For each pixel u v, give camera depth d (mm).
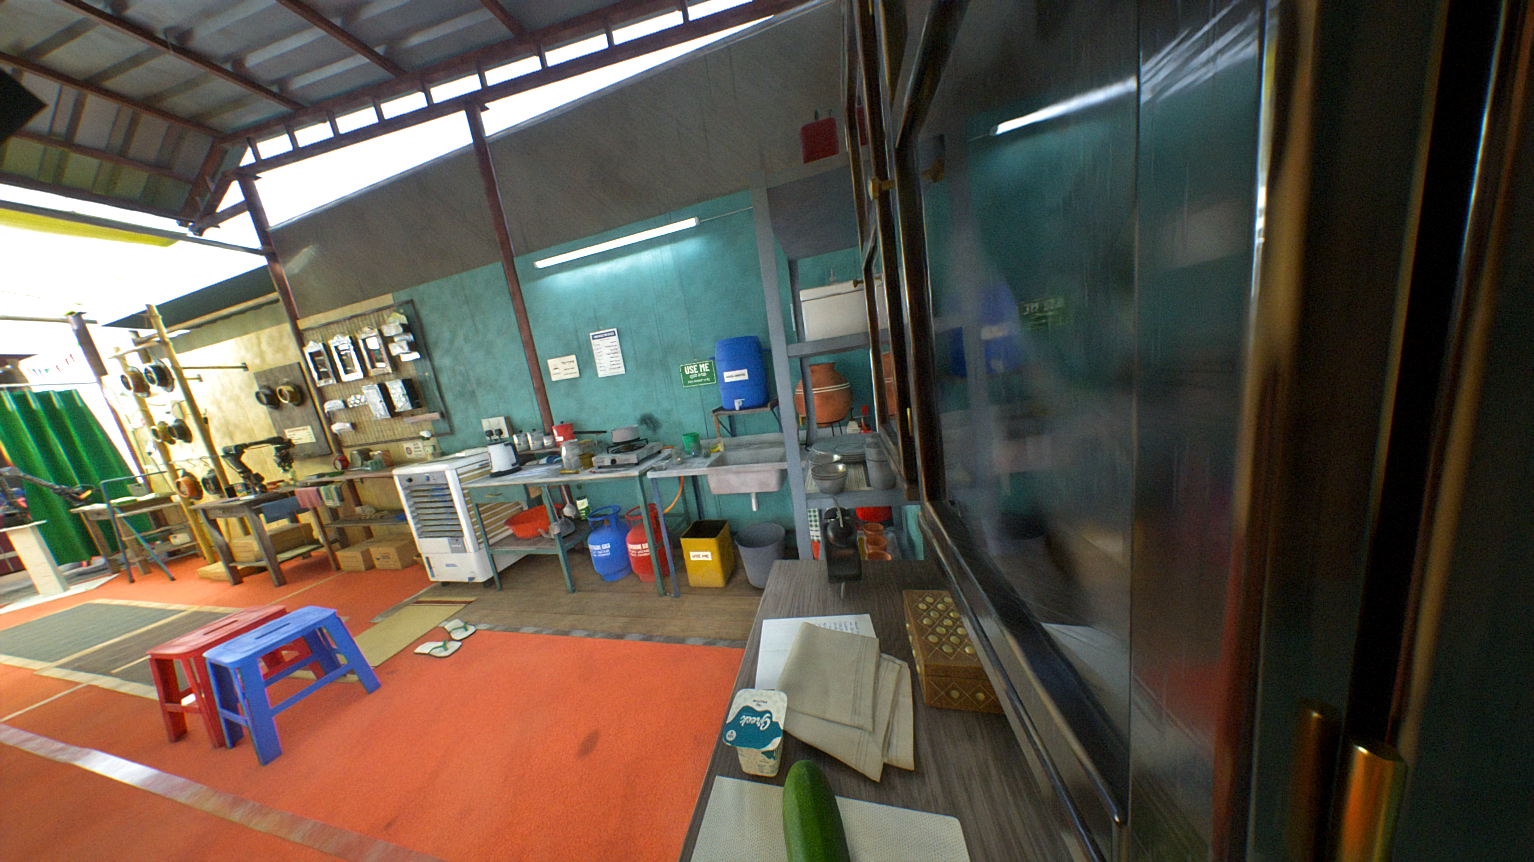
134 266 3191
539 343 2404
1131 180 159
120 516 3244
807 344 686
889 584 615
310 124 2700
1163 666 63
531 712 1333
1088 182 184
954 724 375
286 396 3056
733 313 2044
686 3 1798
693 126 1910
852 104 489
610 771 1086
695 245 2017
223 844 1041
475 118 2177
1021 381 243
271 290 3569
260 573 3161
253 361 3171
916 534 1018
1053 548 221
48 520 3662
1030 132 215
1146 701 68
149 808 1181
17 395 3560
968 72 196
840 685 430
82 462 3786
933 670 387
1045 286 229
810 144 722
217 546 2911
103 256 2955
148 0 1789
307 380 3049
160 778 1285
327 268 2760
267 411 3269
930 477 262
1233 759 53
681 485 2175
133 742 1469
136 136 2562
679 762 1082
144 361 4098
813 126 714
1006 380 245
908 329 248
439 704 1433
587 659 1559
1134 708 72
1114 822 84
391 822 1034
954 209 233
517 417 2579
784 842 301
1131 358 171
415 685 1555
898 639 496
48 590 3327
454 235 2419
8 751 1520
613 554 2121
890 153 235
